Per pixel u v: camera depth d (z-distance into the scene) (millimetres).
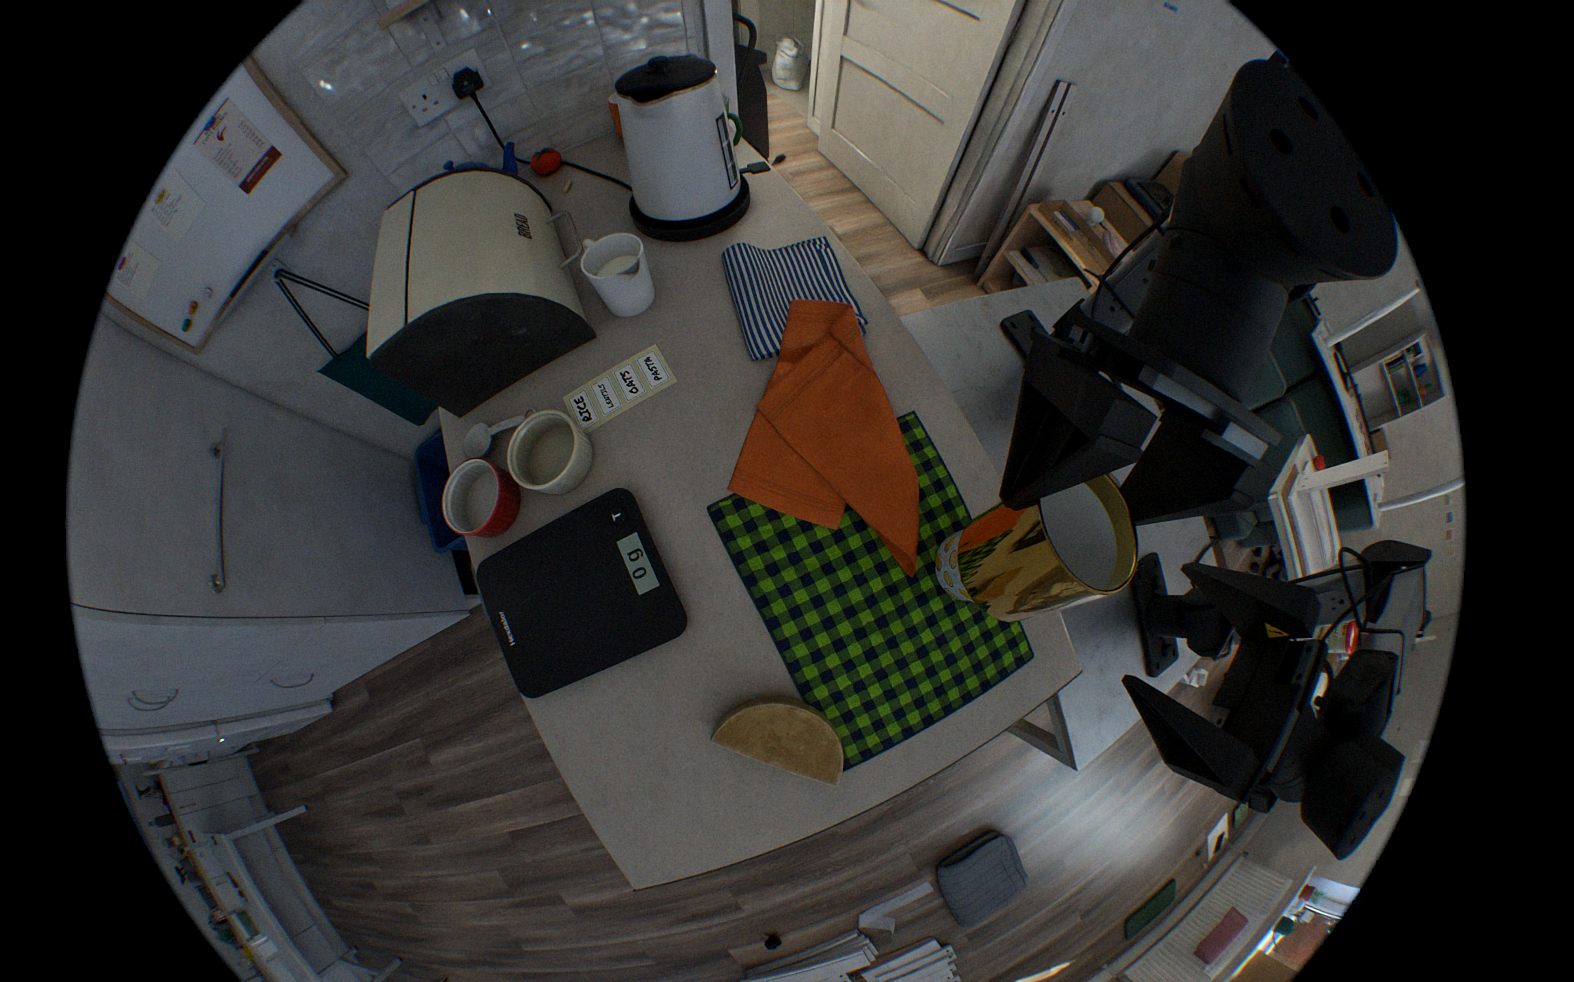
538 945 1052
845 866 1147
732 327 455
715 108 316
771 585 409
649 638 384
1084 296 533
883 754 381
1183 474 143
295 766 1134
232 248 209
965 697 388
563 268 425
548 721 387
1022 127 787
